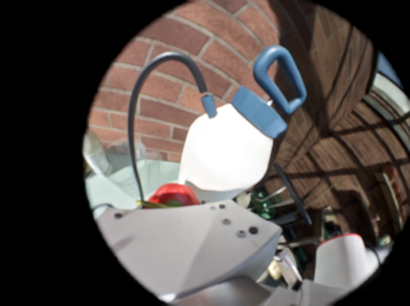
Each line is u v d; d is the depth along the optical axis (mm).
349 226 481
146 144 177
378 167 377
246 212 66
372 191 394
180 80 121
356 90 333
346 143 683
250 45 112
